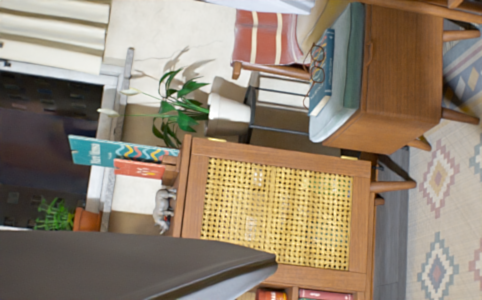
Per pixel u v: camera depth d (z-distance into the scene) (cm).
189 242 11.5
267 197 209.4
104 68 263.3
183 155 208.1
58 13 248.3
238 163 226.7
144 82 256.9
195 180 206.0
